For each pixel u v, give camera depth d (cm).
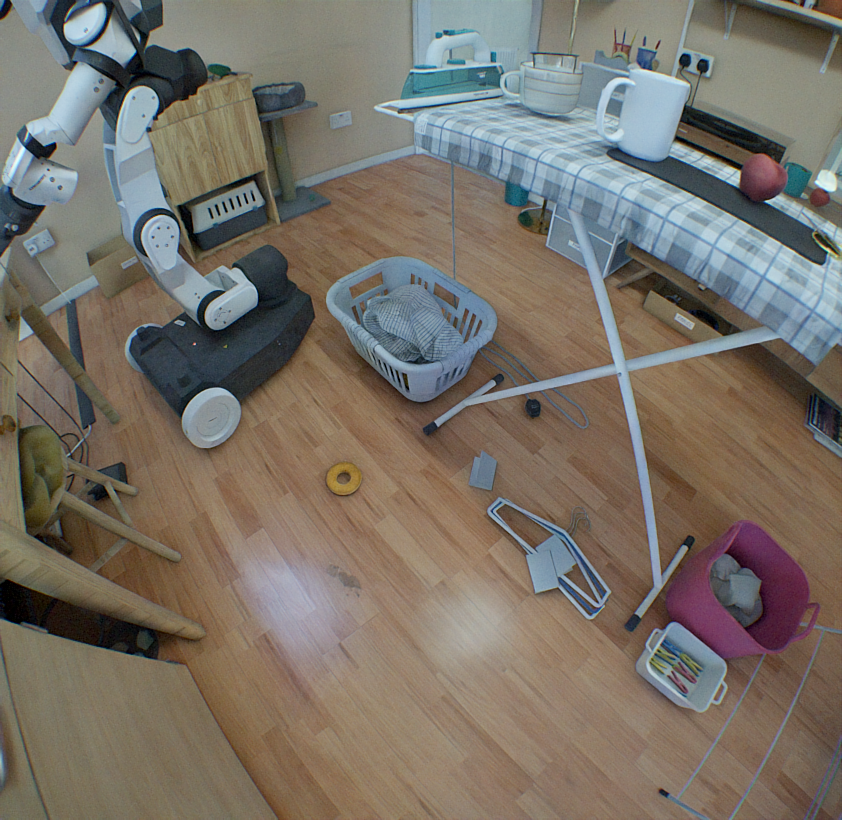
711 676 76.0
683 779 65.1
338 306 137.3
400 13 199.8
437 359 131.3
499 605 97.0
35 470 66.1
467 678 86.0
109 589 59.1
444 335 129.5
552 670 86.0
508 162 51.1
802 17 71.6
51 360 156.0
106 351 157.6
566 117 61.5
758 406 133.9
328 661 88.6
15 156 41.1
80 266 179.9
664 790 63.3
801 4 72.0
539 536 108.1
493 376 144.0
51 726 32.0
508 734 77.1
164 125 140.5
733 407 133.9
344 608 97.0
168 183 159.0
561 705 80.5
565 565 97.9
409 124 265.9
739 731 69.5
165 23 132.1
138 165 80.6
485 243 199.1
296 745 75.5
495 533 109.2
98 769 33.7
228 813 49.2
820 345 30.3
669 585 96.6
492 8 230.8
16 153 41.0
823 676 72.9
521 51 274.5
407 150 279.4
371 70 218.8
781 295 31.6
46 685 36.0
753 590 76.1
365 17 190.2
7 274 71.5
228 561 103.8
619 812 62.7
